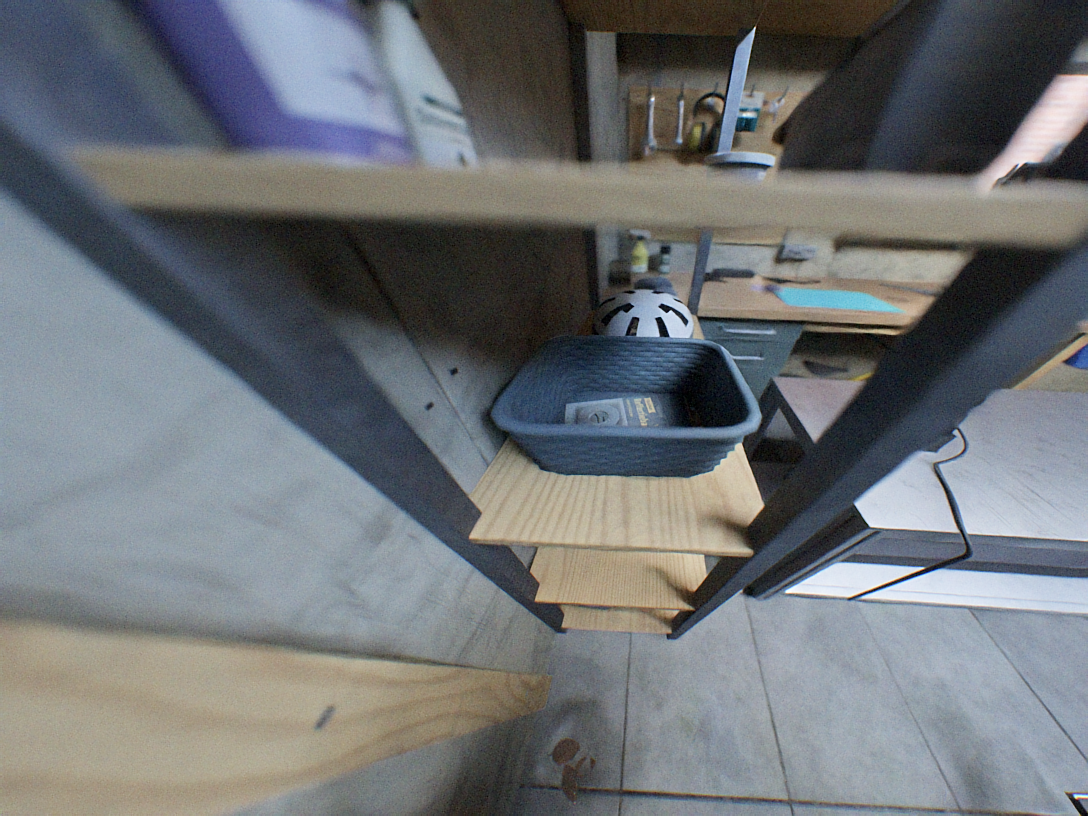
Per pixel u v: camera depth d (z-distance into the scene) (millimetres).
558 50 398
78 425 79
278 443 124
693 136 895
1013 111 73
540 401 312
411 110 140
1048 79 69
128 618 90
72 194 66
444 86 151
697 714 559
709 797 482
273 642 128
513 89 290
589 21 415
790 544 204
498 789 393
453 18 203
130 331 86
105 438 84
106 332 82
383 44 129
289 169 63
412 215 68
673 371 387
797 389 683
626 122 954
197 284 82
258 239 94
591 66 573
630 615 611
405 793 217
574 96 473
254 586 120
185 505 100
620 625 596
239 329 92
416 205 67
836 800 481
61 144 62
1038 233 66
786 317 820
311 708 131
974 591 668
